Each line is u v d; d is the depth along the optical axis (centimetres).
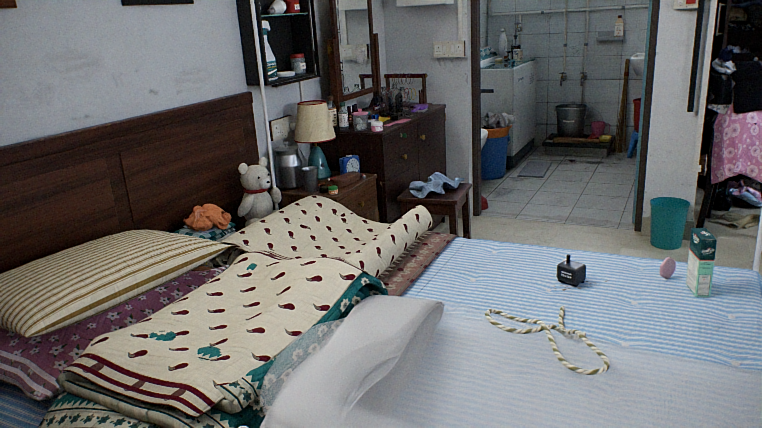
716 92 315.9
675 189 328.8
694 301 170.2
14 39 172.4
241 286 160.5
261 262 170.6
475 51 359.8
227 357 125.6
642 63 468.7
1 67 169.8
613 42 515.2
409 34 368.4
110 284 149.1
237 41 255.6
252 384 120.8
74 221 188.2
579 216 379.5
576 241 341.6
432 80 370.9
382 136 289.9
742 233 338.2
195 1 232.4
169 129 219.8
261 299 152.6
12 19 171.4
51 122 184.4
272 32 275.0
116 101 204.4
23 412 140.3
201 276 180.9
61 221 184.3
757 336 151.5
